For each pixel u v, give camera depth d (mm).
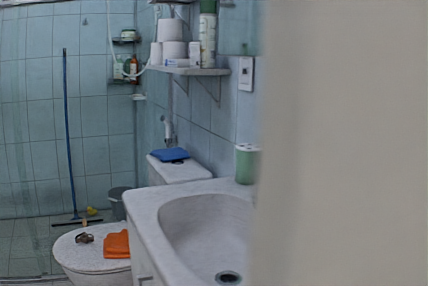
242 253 831
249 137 1068
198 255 824
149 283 739
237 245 860
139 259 813
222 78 1201
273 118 128
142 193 877
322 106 86
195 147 1488
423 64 56
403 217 64
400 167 65
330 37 80
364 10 69
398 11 59
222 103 1218
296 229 100
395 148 66
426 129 58
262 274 143
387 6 62
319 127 88
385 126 68
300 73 111
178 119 1661
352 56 75
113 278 1217
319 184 90
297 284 101
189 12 1423
